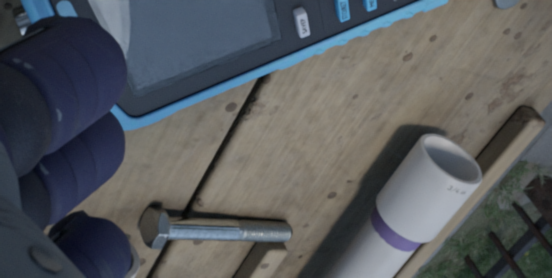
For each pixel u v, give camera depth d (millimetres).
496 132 354
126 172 277
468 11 284
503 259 2096
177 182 292
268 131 291
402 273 399
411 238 319
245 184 310
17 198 50
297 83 277
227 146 291
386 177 346
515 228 2235
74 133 97
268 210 330
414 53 290
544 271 2501
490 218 2124
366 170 336
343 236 370
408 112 316
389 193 320
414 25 278
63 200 108
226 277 357
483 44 302
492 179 361
